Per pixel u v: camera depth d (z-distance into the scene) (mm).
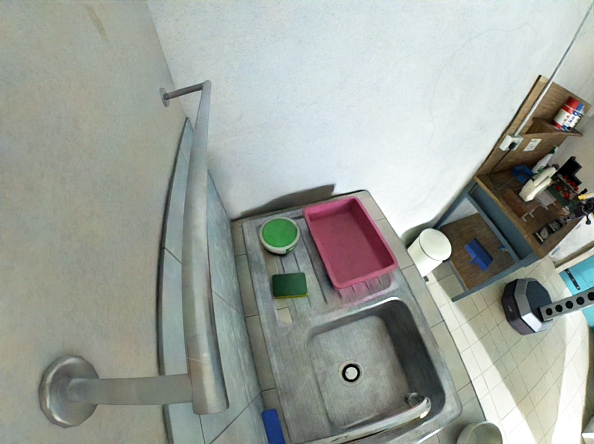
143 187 192
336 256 634
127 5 147
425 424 339
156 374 130
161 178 243
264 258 657
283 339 509
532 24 255
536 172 925
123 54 154
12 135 51
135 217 168
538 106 537
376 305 557
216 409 56
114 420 73
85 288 92
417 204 1054
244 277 622
